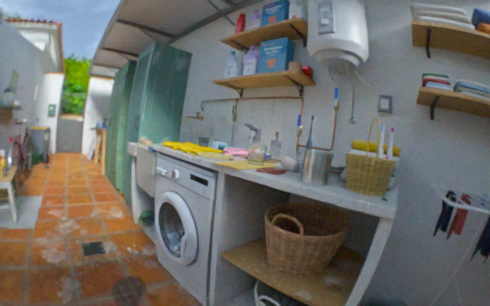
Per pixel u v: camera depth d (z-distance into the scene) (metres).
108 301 0.799
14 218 0.946
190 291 1.080
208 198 0.917
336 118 1.113
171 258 1.109
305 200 1.276
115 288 0.932
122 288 0.958
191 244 0.964
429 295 0.646
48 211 1.467
